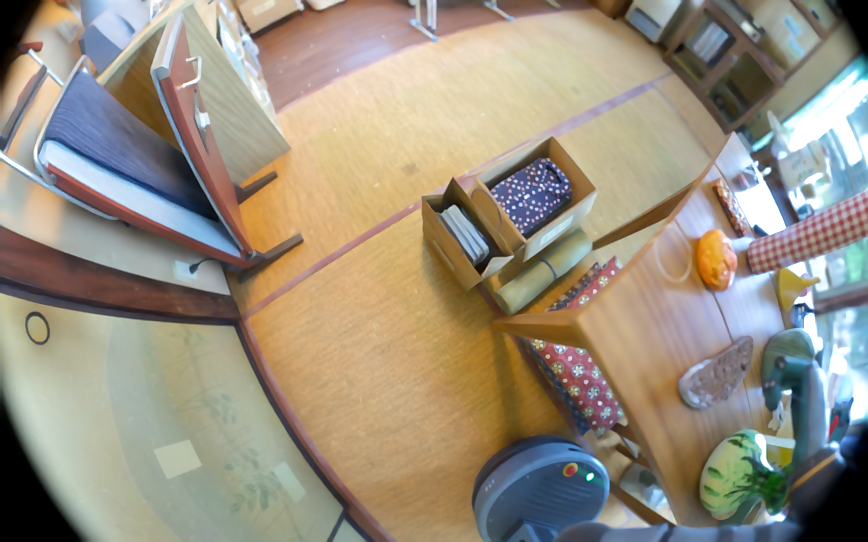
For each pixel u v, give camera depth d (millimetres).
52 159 125
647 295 243
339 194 1027
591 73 1270
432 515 702
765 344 218
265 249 962
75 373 157
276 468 567
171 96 280
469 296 933
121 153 323
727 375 199
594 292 777
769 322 227
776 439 121
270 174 1024
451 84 1192
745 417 188
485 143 1099
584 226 1011
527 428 806
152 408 318
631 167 1098
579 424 721
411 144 1092
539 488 561
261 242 969
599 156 1105
